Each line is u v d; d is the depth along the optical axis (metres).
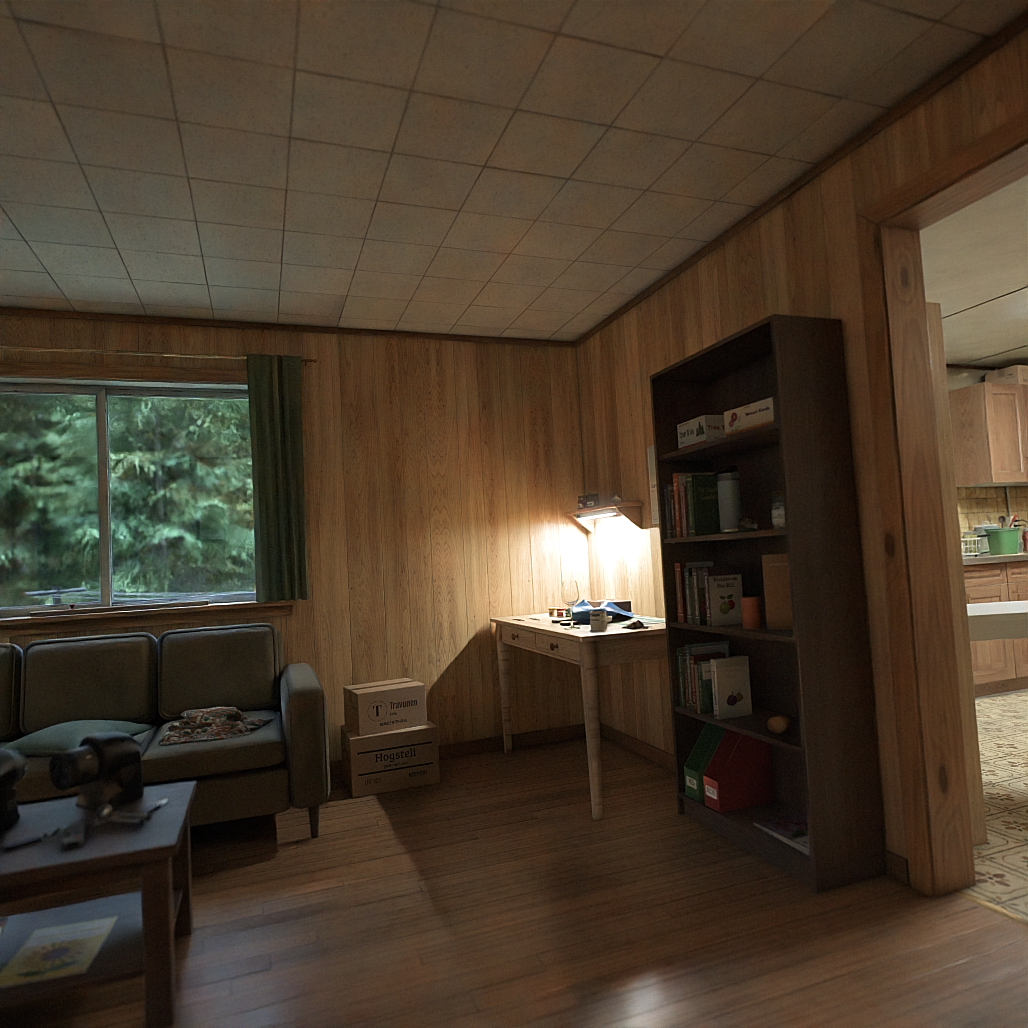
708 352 2.570
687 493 2.751
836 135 2.242
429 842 2.691
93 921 1.913
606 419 3.941
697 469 2.971
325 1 1.602
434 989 1.764
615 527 3.884
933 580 2.160
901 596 2.144
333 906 2.225
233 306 3.404
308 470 3.689
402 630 3.801
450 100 1.969
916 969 1.739
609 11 1.677
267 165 2.236
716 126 2.160
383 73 1.846
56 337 3.332
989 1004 1.595
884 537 2.196
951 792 2.126
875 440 2.215
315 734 2.759
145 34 1.670
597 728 2.847
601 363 3.975
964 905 2.024
